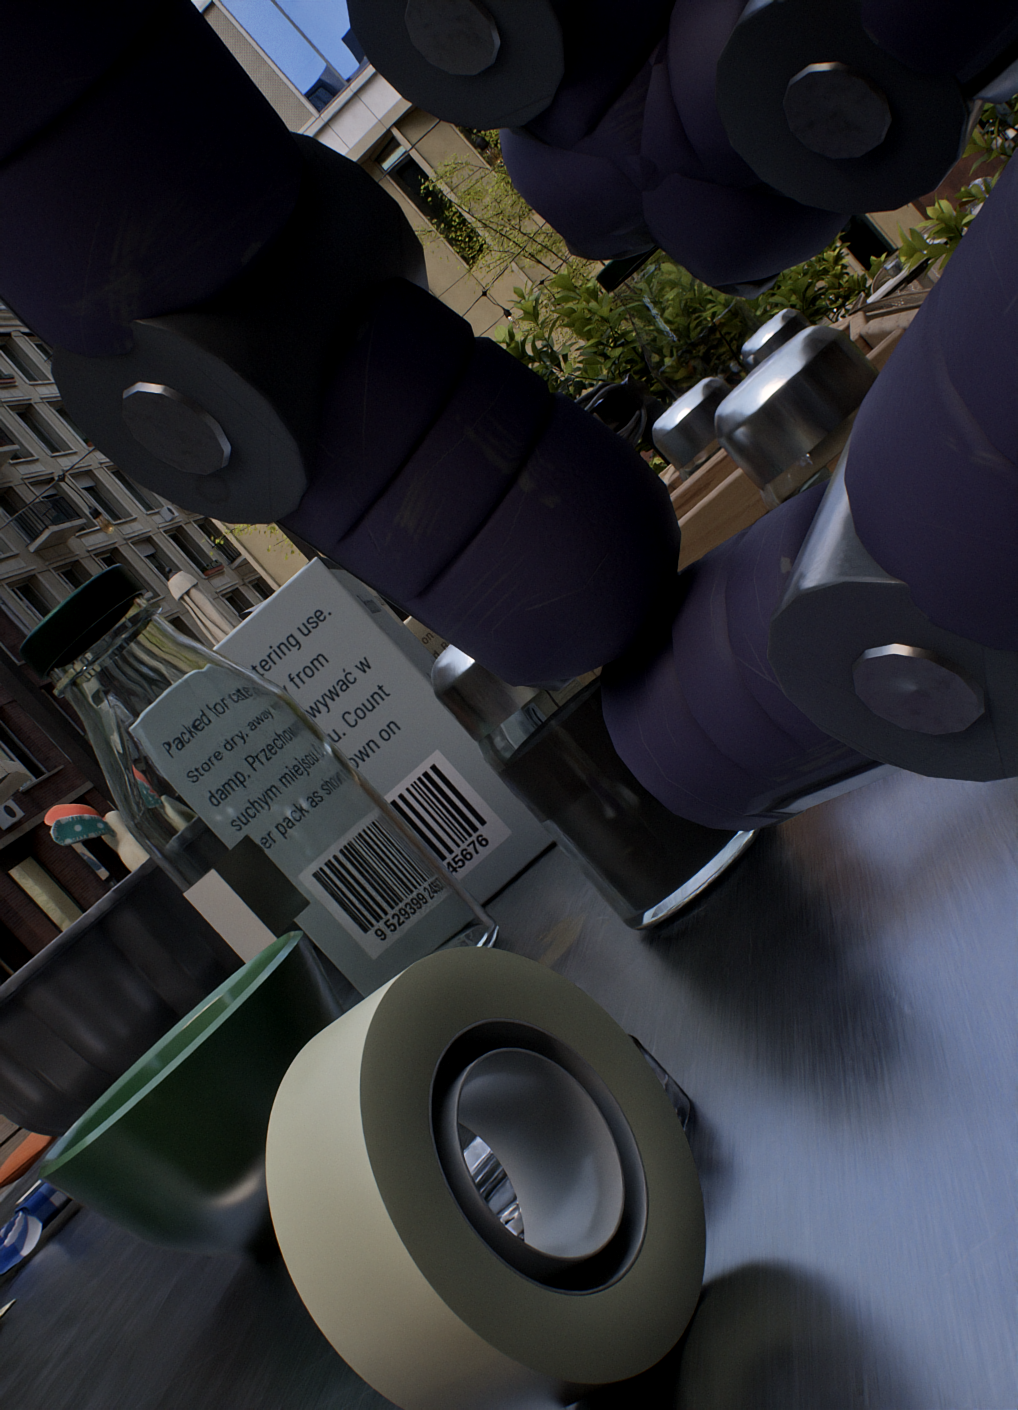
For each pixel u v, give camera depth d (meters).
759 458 0.390
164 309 0.110
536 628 0.121
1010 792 0.292
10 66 0.100
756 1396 0.188
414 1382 0.200
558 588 0.119
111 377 0.116
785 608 0.106
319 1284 0.201
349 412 0.115
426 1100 0.206
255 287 0.112
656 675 0.124
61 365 0.117
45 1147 7.611
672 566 0.124
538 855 0.619
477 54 0.139
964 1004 0.233
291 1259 0.204
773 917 0.335
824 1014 0.270
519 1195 0.234
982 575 0.094
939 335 0.090
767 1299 0.205
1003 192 0.085
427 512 0.117
